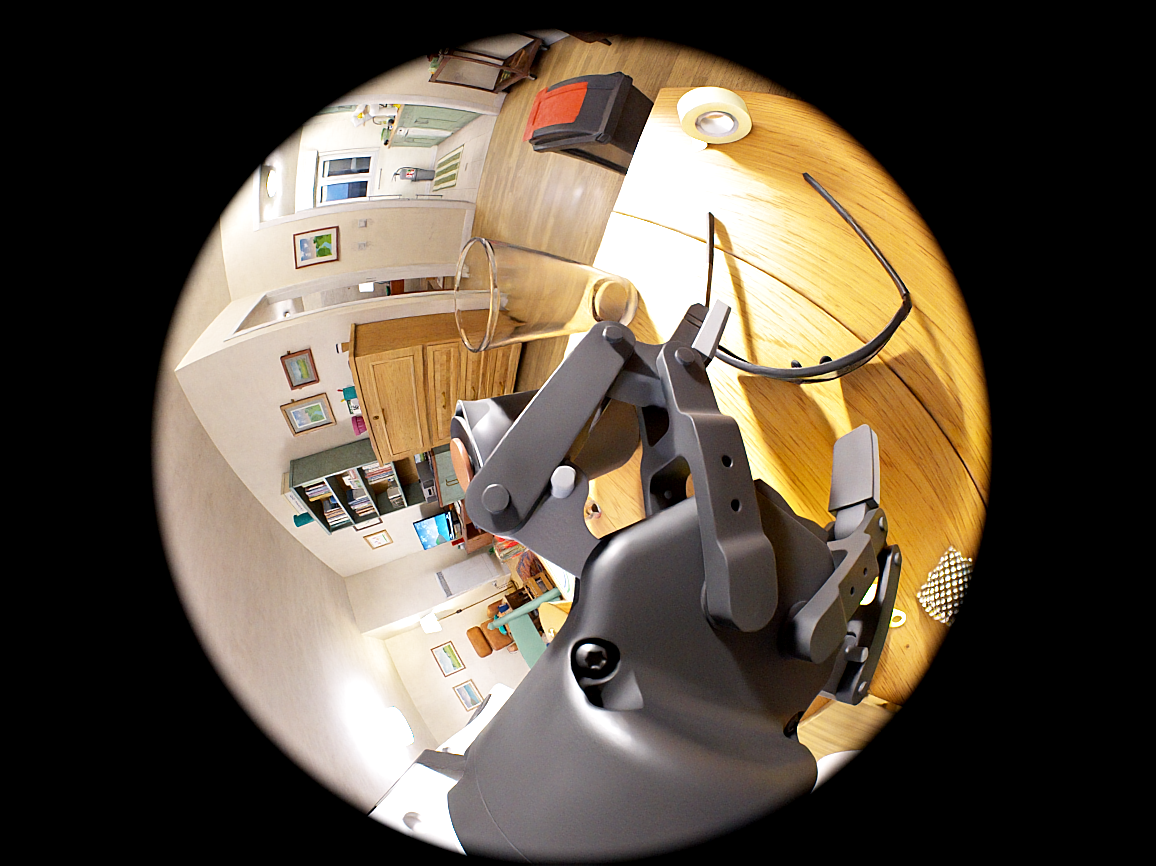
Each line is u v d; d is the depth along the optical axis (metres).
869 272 0.085
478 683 3.397
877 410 0.109
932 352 0.065
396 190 2.903
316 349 1.200
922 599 0.071
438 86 0.784
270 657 0.766
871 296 0.091
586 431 0.066
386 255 1.863
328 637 1.722
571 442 0.053
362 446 1.835
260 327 0.890
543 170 1.184
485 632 3.714
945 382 0.062
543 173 1.194
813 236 0.106
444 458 2.113
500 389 1.902
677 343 0.067
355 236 1.535
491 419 0.197
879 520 0.054
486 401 0.215
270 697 0.533
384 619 2.855
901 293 0.061
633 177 0.190
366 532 2.680
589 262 1.192
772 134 0.081
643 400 0.078
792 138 0.072
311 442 1.565
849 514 0.067
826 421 0.143
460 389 1.689
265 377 1.031
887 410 0.103
